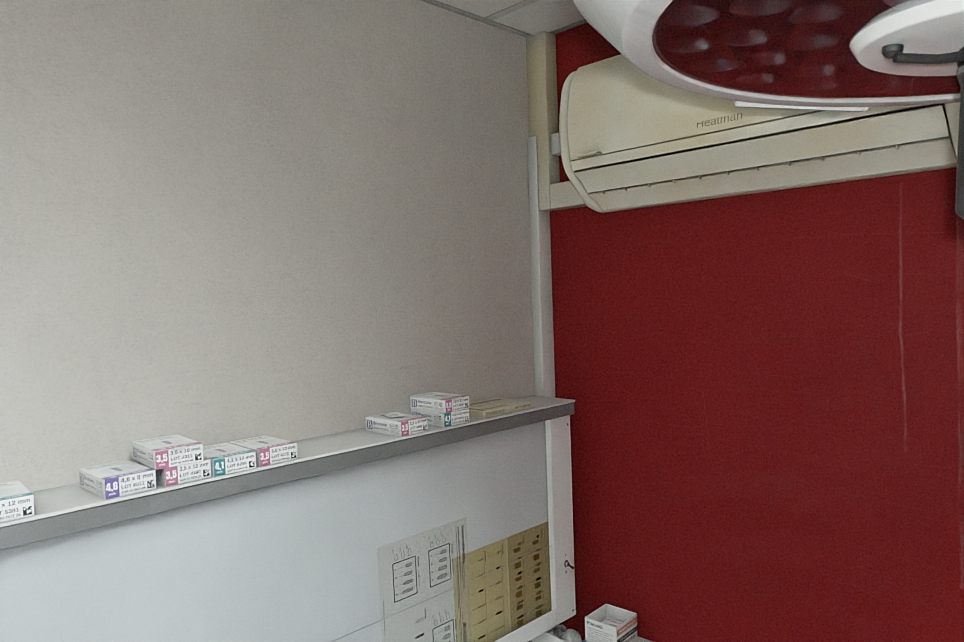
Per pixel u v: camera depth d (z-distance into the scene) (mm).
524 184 1740
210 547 1064
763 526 1417
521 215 1733
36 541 880
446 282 1557
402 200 1468
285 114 1276
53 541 916
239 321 1216
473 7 1553
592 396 1703
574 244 1718
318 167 1325
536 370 1761
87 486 988
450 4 1533
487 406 1513
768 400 1396
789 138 1161
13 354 981
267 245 1252
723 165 1271
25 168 990
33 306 998
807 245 1327
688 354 1515
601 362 1679
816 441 1334
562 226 1741
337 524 1225
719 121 1223
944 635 1200
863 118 1138
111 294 1070
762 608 1427
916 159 1096
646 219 1571
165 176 1126
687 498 1535
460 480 1433
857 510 1289
